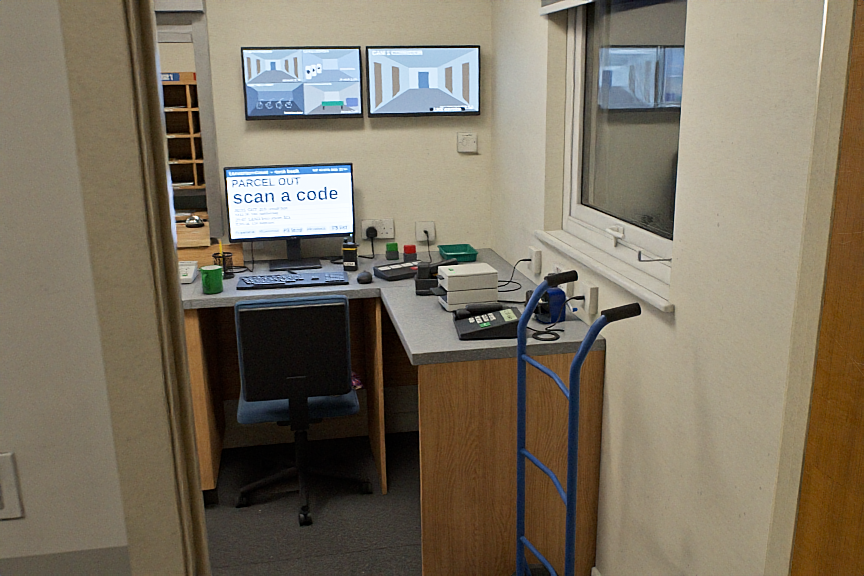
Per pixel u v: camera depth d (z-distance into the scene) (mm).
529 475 2451
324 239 3550
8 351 896
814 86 1370
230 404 3660
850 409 1035
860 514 1027
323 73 3297
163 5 3027
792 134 1439
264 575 2728
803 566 1154
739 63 1593
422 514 2414
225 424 3680
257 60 3235
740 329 1651
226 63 3286
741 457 1676
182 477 984
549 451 2443
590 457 2477
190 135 5146
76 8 808
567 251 2589
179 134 5178
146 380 920
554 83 2781
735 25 1598
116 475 957
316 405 3019
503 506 2461
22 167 850
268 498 3241
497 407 2371
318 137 3433
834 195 1102
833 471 1076
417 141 3519
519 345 2166
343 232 3412
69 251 882
